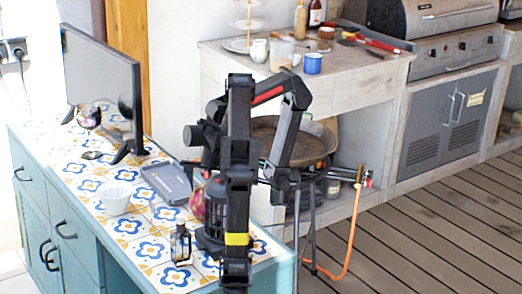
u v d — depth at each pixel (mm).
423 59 3294
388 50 3172
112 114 2157
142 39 2730
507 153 4218
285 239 3143
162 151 2234
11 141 2397
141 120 2051
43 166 2104
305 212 3242
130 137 2095
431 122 3536
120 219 1831
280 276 1734
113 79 2080
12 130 2342
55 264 2285
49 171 2075
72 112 2398
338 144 3691
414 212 3480
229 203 1380
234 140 1318
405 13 3191
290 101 1793
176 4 3017
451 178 3859
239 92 1447
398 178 3554
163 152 2228
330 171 3658
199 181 2055
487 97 3801
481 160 4059
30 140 2265
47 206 2180
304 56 2798
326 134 2452
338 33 3436
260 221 3117
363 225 3337
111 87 2107
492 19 3651
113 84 2089
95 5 2588
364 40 3338
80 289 2104
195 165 1761
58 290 2343
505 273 3019
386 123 3330
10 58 2585
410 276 2963
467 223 3404
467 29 3527
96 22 2621
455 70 3514
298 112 1813
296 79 1739
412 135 3471
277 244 1756
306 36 3325
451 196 3660
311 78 2765
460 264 3067
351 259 3060
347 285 2879
